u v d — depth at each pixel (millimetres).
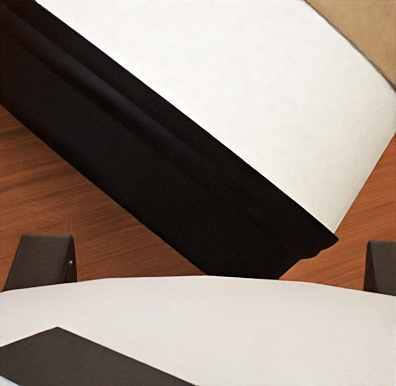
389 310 61
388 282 88
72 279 94
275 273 160
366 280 93
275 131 142
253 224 147
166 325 57
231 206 144
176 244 146
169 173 141
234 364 53
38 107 142
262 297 60
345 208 161
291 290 62
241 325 57
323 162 148
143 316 58
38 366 54
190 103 138
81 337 56
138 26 138
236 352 54
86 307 59
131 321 58
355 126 150
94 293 61
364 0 142
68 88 140
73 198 213
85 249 219
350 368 54
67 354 54
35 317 59
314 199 150
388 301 62
